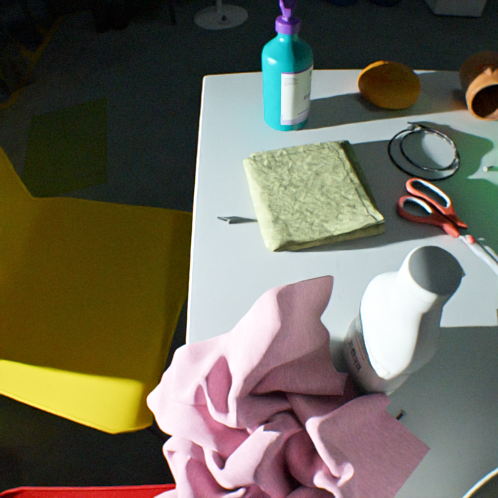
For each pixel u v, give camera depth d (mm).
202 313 471
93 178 1605
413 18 2188
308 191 538
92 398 678
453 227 499
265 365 353
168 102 1840
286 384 383
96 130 1767
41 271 851
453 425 383
